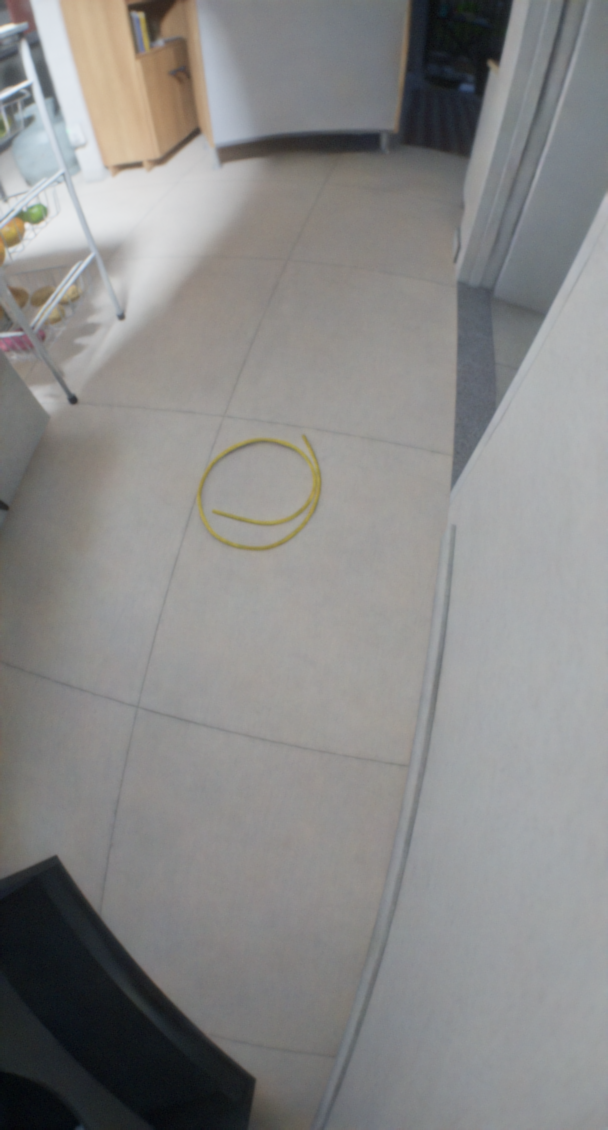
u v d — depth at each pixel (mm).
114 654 766
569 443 359
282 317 1007
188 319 1011
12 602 792
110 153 1232
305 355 966
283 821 686
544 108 504
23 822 667
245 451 886
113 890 639
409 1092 269
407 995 403
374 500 854
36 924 592
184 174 1321
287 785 704
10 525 842
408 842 613
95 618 785
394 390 936
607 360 290
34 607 790
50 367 805
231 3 578
